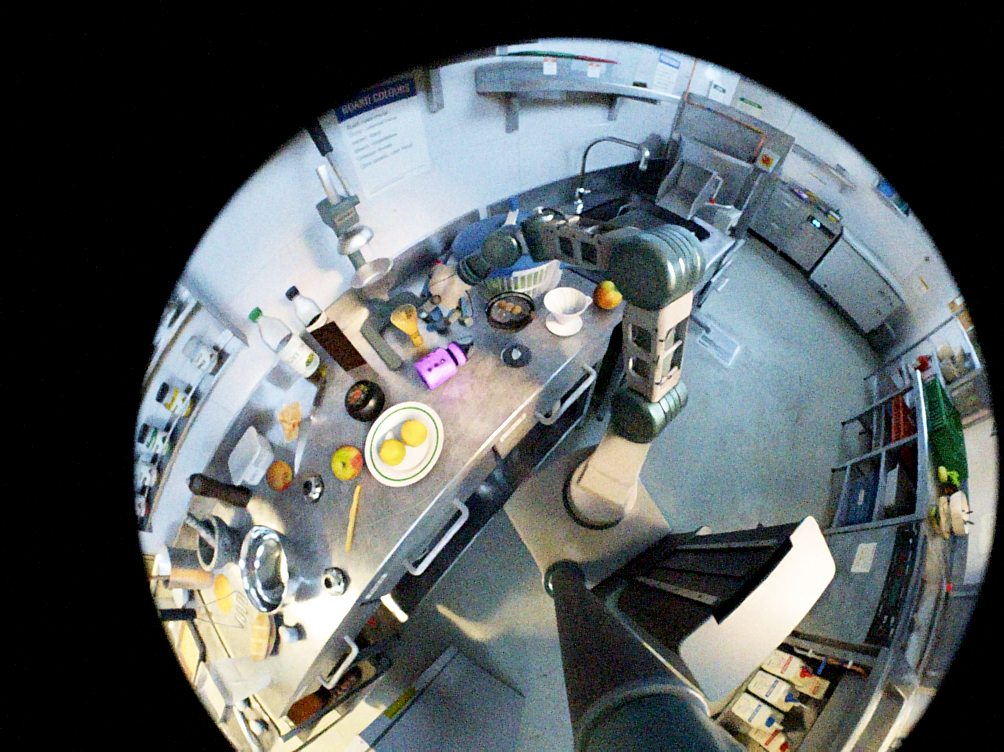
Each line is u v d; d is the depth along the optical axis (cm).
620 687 8.2
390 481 52.4
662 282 26.2
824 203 162.4
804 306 214.2
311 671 42.2
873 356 214.2
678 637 23.3
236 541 44.3
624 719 6.7
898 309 180.3
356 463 50.1
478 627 124.9
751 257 227.4
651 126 76.2
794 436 166.2
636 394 46.1
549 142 61.2
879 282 152.3
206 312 24.0
